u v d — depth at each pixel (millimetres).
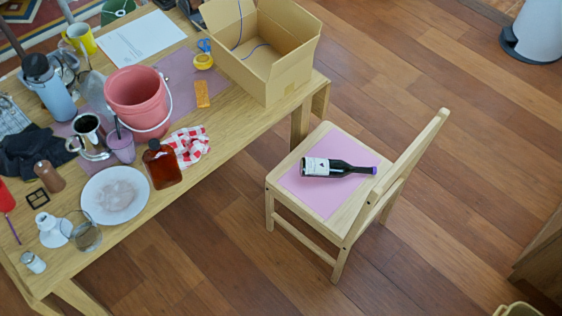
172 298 1951
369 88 2639
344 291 1983
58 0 2044
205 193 2236
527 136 2470
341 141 1868
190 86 1623
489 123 2515
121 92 1443
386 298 1970
